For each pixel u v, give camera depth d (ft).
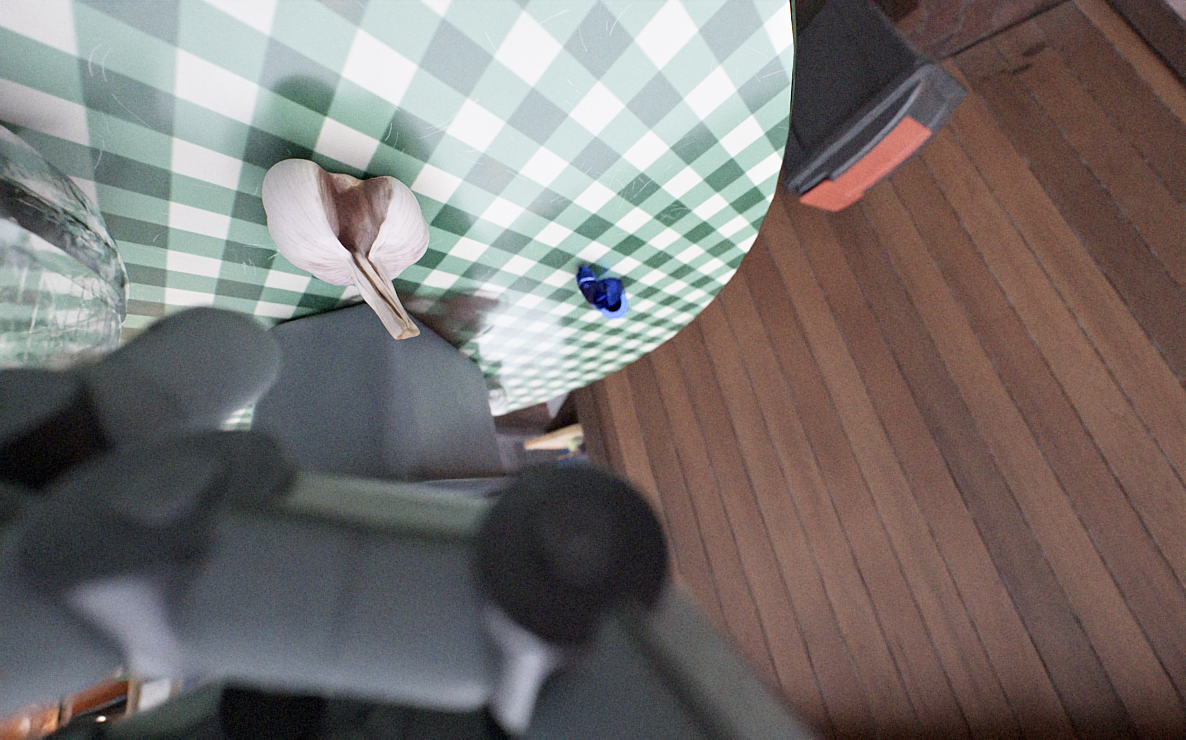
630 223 0.756
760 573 4.417
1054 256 3.961
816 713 3.990
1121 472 3.495
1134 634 3.290
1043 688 3.428
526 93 0.467
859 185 4.000
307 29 0.361
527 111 0.489
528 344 1.218
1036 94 4.283
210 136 0.429
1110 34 4.138
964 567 3.775
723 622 4.466
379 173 0.522
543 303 0.983
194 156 0.445
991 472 3.832
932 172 4.527
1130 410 3.548
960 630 3.700
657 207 0.729
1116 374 3.626
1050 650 3.455
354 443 0.671
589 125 0.529
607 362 1.606
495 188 0.594
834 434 4.401
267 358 0.187
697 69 0.489
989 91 4.462
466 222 0.648
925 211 4.481
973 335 4.094
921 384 4.183
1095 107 4.064
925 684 3.721
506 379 1.501
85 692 12.161
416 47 0.395
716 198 0.746
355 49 0.385
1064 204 4.009
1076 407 3.687
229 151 0.449
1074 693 3.354
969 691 3.599
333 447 0.672
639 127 0.551
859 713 3.866
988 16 4.346
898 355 4.313
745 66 0.501
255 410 0.708
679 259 0.935
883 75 3.294
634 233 0.791
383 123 0.460
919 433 4.109
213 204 0.507
